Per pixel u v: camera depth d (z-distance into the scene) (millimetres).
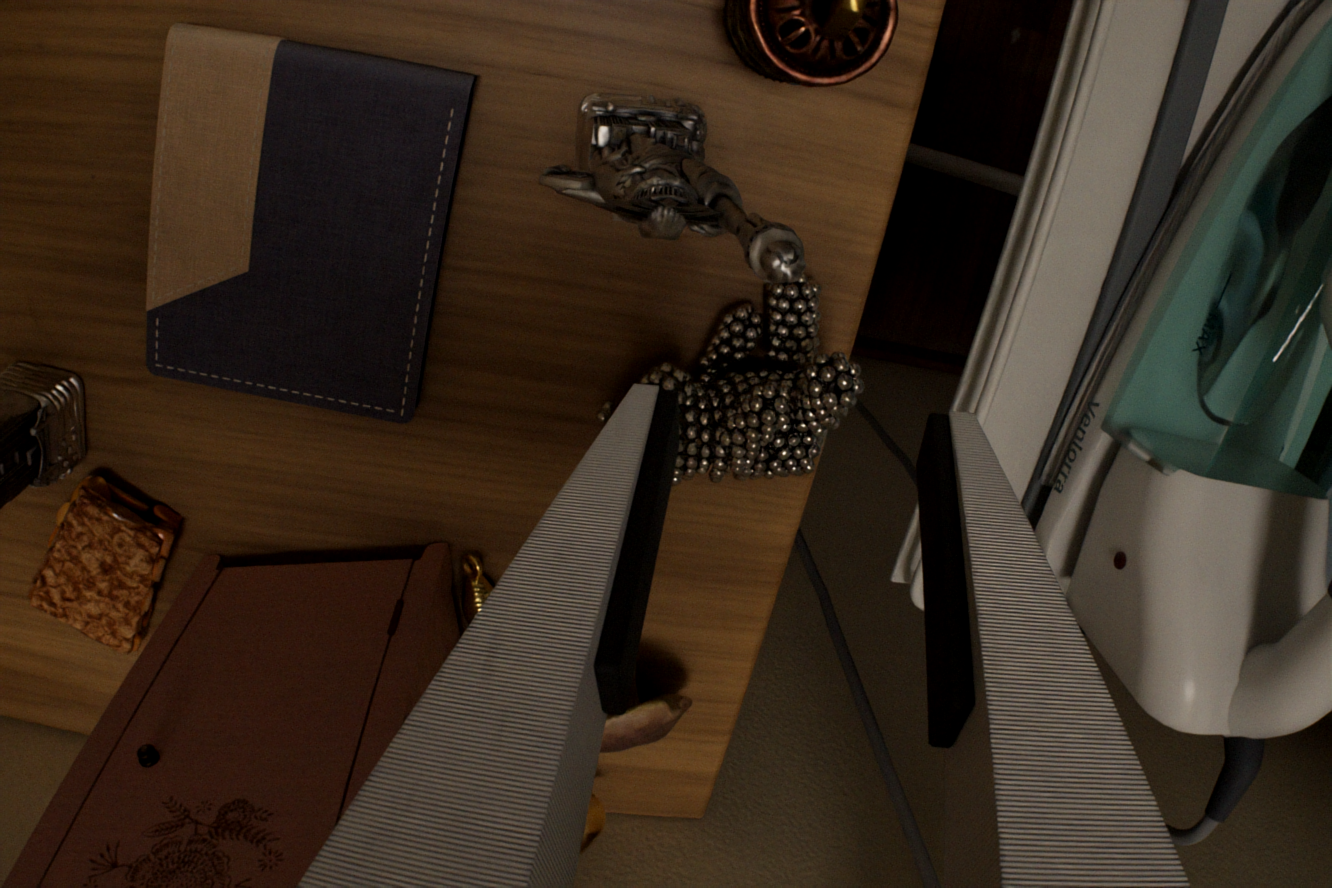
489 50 242
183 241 243
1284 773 499
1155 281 318
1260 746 279
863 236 278
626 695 68
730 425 256
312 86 229
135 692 235
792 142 263
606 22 242
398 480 301
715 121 258
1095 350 343
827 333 292
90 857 177
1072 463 347
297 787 204
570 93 250
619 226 270
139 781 201
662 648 345
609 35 244
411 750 55
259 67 224
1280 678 260
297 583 289
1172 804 458
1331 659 243
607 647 65
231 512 301
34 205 244
